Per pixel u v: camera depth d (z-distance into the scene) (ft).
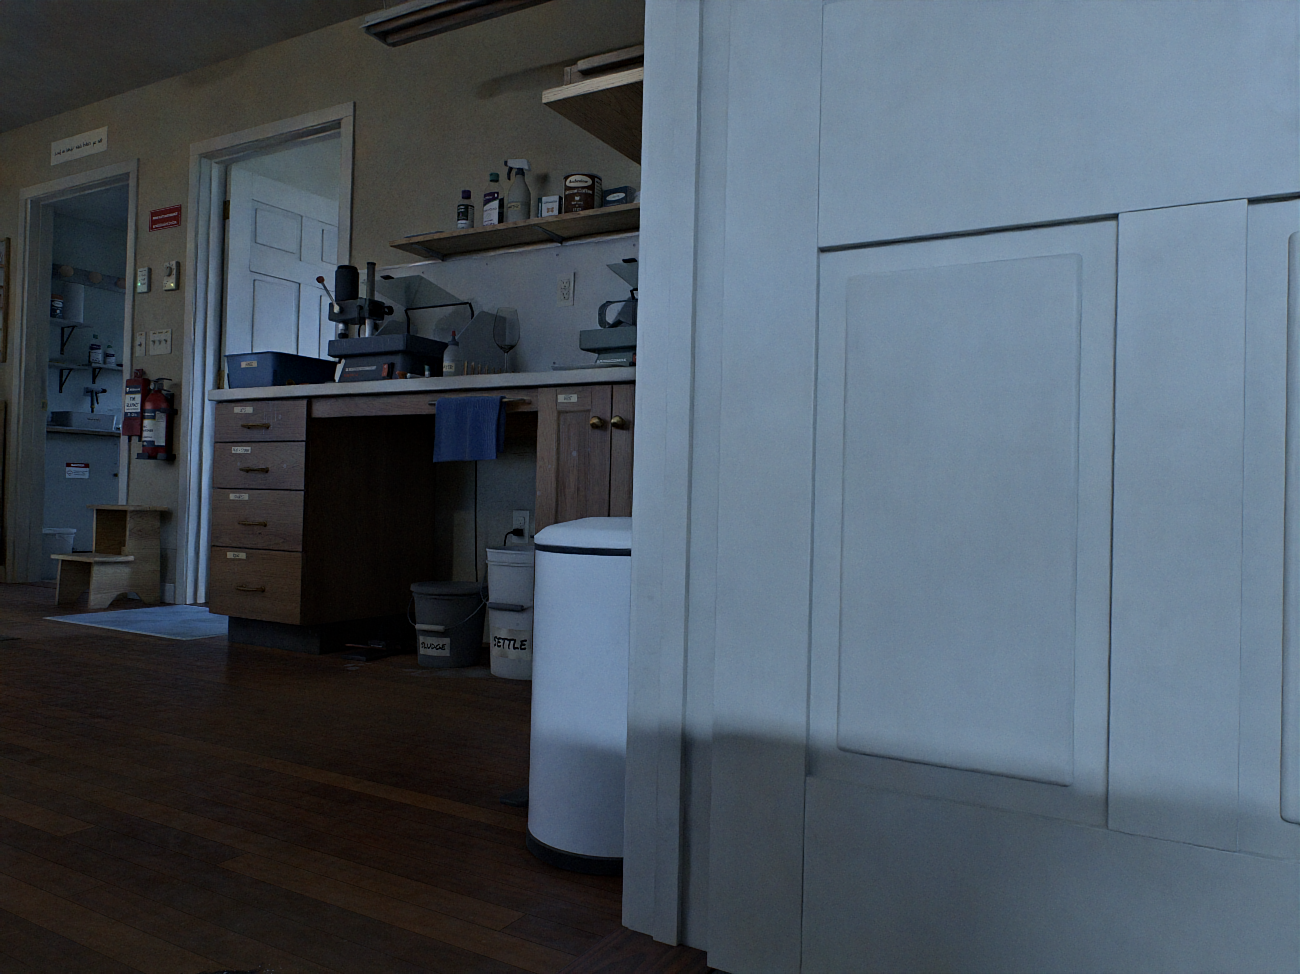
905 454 3.123
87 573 13.882
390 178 12.061
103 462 20.788
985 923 2.950
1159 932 2.714
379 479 10.635
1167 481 2.734
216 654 9.807
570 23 10.718
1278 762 2.612
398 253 11.958
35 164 16.282
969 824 2.981
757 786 3.340
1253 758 2.641
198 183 14.000
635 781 3.773
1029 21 2.954
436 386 8.777
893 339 3.153
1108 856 2.784
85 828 4.747
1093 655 2.849
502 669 8.944
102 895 3.977
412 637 11.125
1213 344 2.685
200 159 14.011
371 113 12.261
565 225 10.156
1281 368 2.632
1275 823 2.612
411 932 3.713
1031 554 2.922
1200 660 2.681
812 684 3.287
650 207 3.807
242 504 10.212
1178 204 2.738
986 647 2.981
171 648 10.102
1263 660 2.635
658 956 3.542
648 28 3.856
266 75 13.316
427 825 4.914
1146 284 2.774
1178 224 2.737
